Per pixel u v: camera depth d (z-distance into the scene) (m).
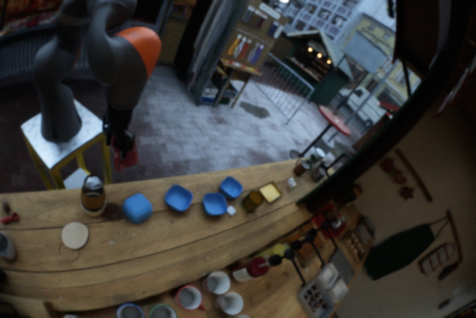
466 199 0.536
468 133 0.535
